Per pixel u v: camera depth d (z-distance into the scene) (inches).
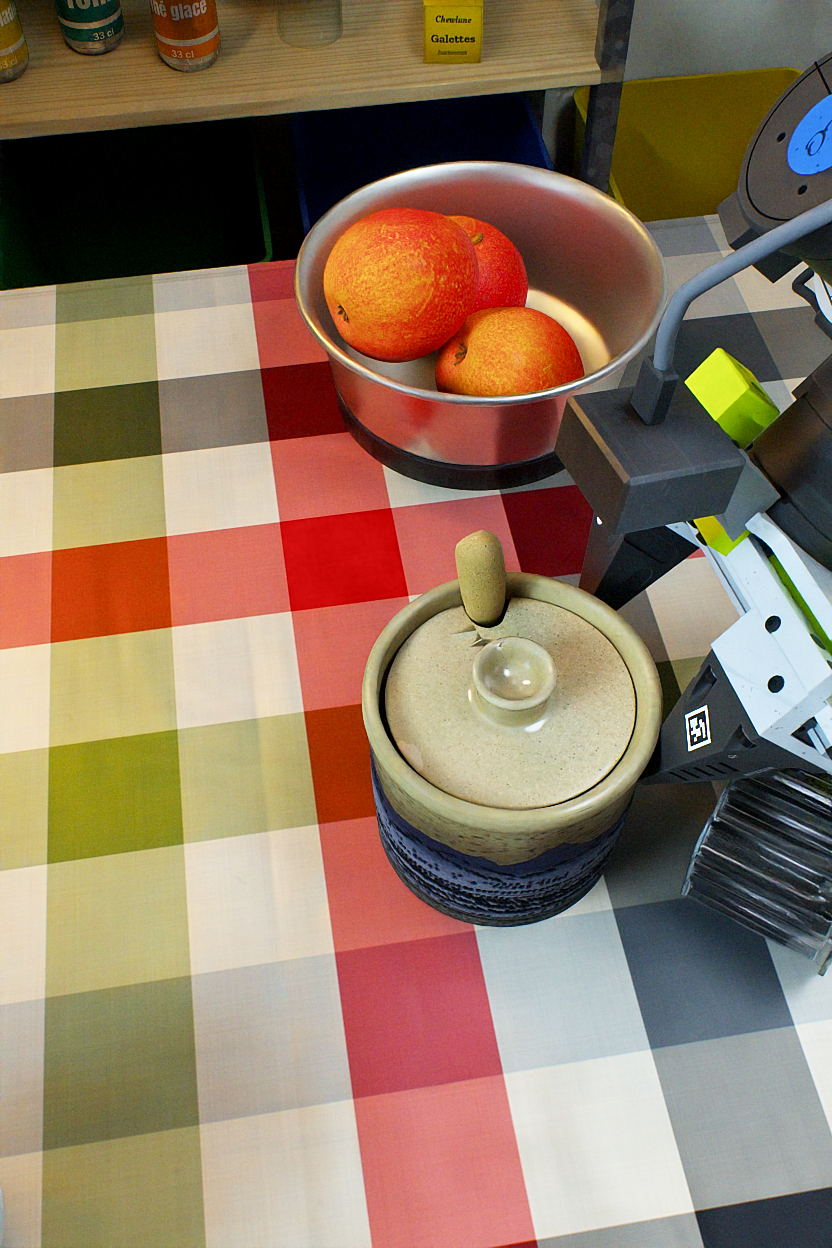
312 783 21.04
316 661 22.52
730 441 14.33
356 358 26.63
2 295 28.63
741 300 28.31
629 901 19.74
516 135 64.10
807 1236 16.86
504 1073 18.18
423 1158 17.49
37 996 18.91
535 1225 16.97
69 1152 17.58
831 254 13.17
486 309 23.69
